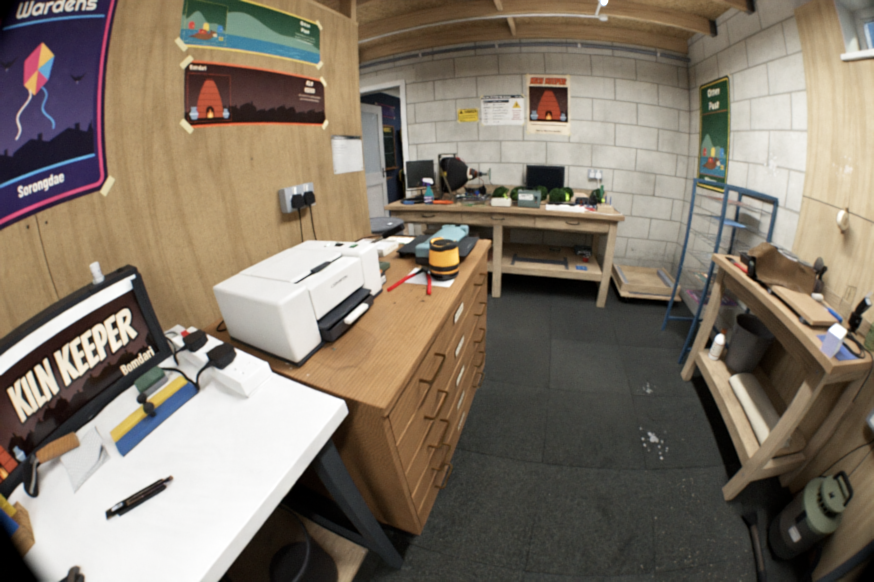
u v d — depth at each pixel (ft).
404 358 1.859
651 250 8.636
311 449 1.056
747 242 4.362
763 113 3.203
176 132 1.648
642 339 6.077
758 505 1.781
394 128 15.527
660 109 6.875
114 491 0.498
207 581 0.400
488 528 2.775
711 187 5.860
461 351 3.260
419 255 3.331
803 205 2.534
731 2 2.422
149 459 0.743
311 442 1.060
